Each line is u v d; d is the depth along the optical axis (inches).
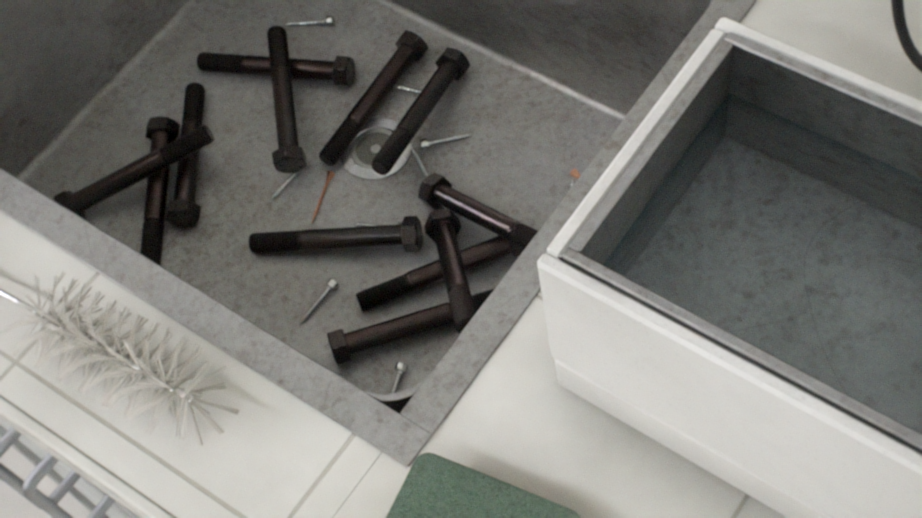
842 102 24.98
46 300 30.18
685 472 27.62
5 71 41.25
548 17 40.55
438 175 41.01
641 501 27.42
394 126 43.25
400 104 43.75
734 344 22.42
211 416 29.53
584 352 25.89
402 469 28.38
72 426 29.81
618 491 27.59
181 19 46.64
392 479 28.30
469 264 39.77
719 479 27.47
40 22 41.48
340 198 42.20
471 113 43.24
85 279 31.69
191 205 41.70
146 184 43.33
